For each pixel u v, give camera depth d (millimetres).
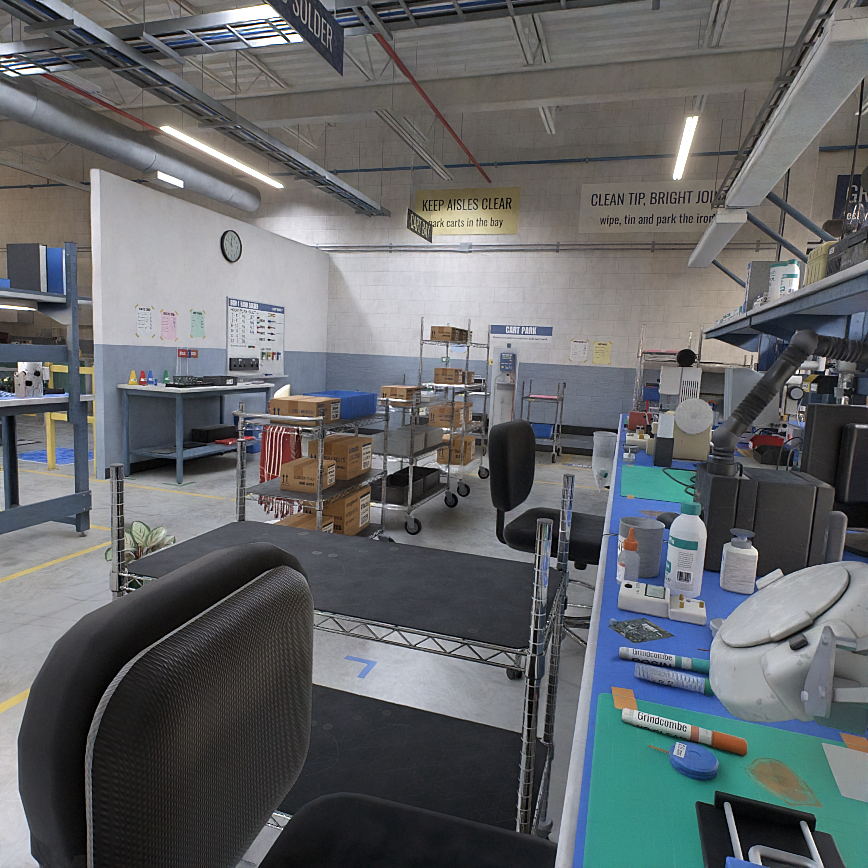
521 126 8085
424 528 4467
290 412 2968
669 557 1085
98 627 567
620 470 2313
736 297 7506
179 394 5347
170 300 6091
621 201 7788
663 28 6028
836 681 493
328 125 8767
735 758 636
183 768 541
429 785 1315
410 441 4219
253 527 1635
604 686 768
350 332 9162
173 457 5489
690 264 4387
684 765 603
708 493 1213
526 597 1250
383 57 6911
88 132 6207
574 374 8207
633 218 7765
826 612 566
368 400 3556
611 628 935
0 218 11076
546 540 990
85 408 3829
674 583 1075
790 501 1160
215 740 588
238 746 630
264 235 7523
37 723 515
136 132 6822
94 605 2915
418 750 1428
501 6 3531
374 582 1290
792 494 1157
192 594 665
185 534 4053
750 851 473
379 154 8732
